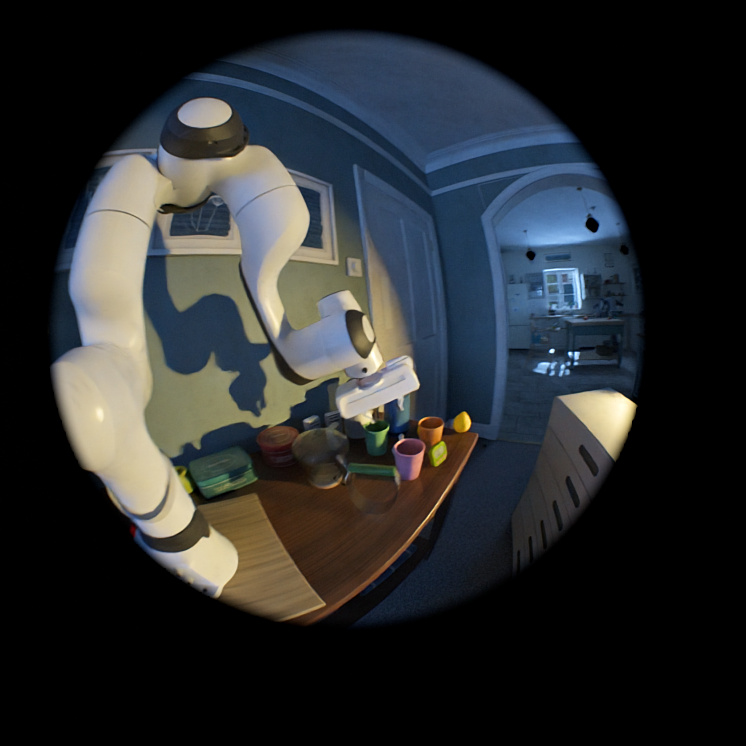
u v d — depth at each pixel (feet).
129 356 0.507
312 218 2.520
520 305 14.602
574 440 1.190
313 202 2.525
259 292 1.007
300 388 2.417
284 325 1.178
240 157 0.639
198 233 1.560
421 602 1.028
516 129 2.748
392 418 2.049
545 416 5.038
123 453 0.278
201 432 1.568
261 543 0.735
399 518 0.985
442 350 5.515
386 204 3.833
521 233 10.992
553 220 7.686
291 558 0.684
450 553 1.910
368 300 3.305
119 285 0.408
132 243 0.432
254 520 0.922
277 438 1.759
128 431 0.322
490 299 5.101
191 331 1.589
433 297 5.177
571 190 4.239
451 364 6.175
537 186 3.462
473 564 1.471
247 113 1.668
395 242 4.035
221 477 1.186
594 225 3.669
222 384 1.781
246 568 0.518
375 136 3.786
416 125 3.823
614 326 5.201
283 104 2.027
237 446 1.644
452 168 5.052
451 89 2.218
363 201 3.202
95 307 0.354
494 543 1.723
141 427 0.405
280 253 0.911
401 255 4.171
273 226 0.808
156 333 1.344
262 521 0.926
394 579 1.383
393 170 4.187
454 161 4.886
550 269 13.146
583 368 7.235
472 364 5.671
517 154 3.344
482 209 4.758
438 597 1.036
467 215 5.146
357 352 1.076
